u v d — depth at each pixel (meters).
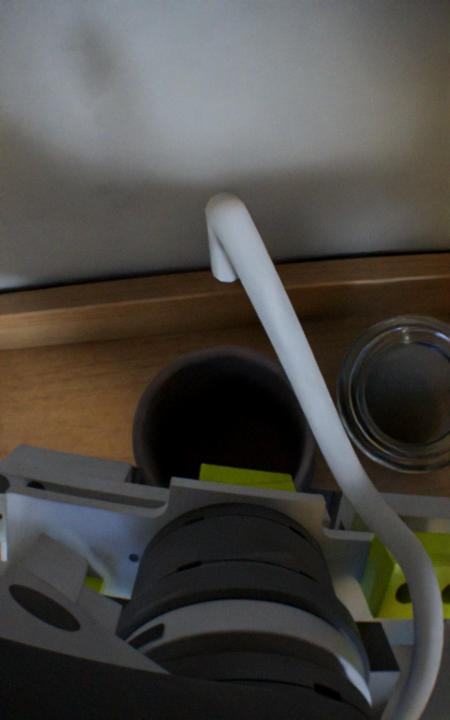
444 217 0.287
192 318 0.352
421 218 0.287
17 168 0.221
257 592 0.110
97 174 0.233
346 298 0.337
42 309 0.324
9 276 0.318
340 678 0.092
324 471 0.346
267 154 0.230
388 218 0.287
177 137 0.215
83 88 0.181
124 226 0.278
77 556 0.078
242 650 0.099
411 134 0.218
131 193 0.250
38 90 0.179
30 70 0.169
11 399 0.372
